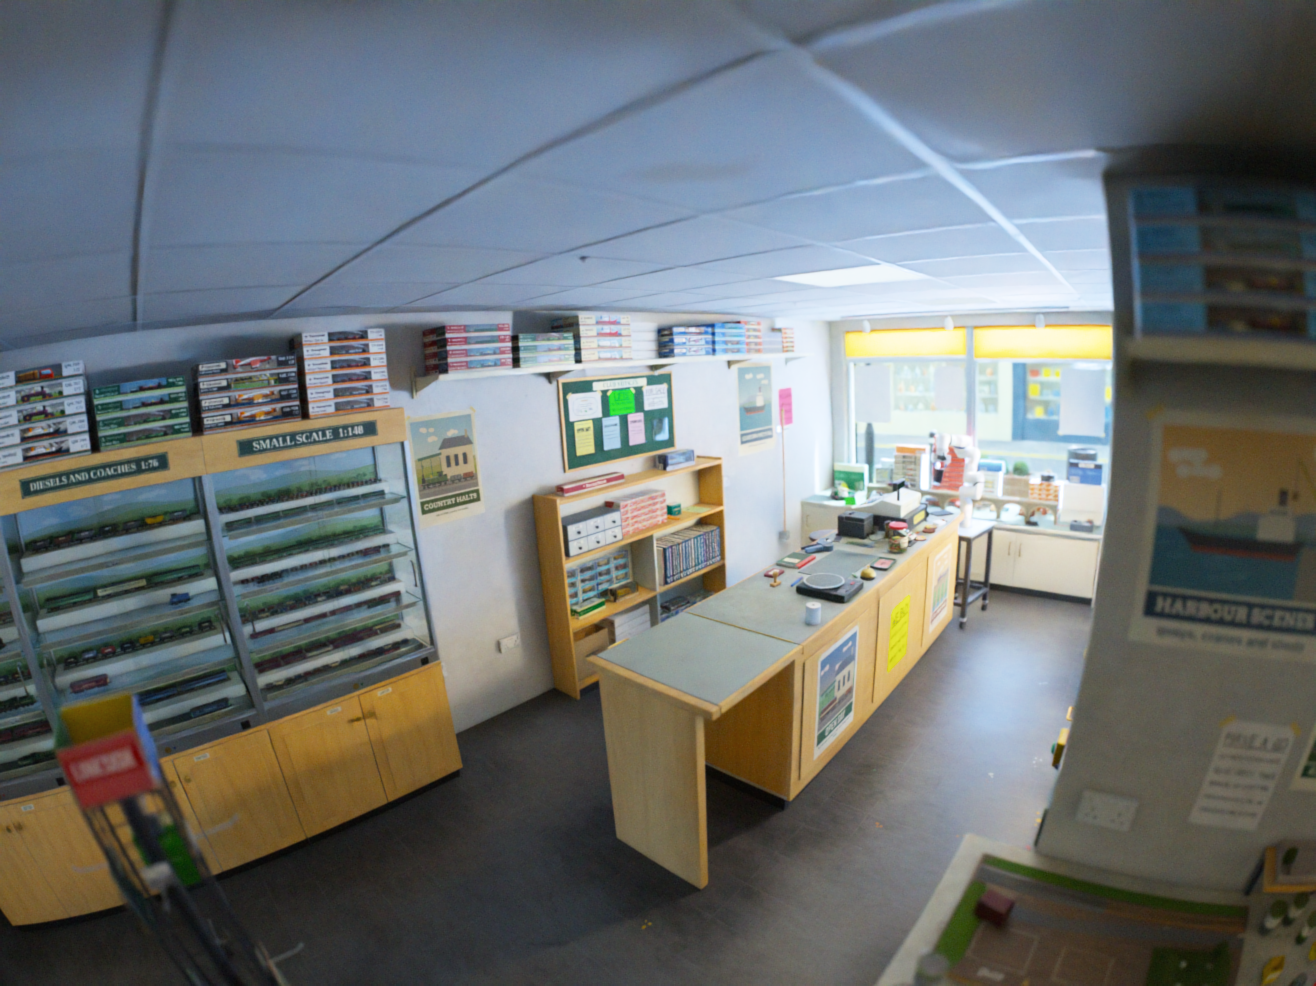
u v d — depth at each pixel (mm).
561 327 3566
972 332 5310
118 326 1808
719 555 4754
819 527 5977
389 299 2425
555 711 3609
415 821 2581
